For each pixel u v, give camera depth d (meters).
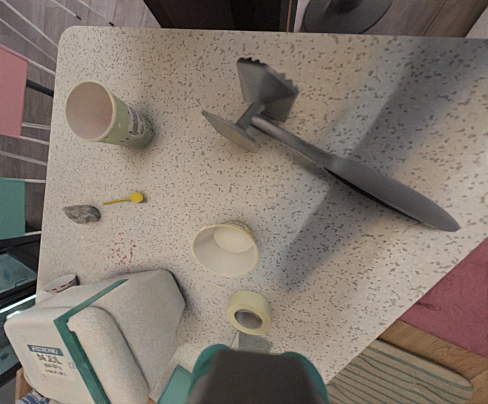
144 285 0.143
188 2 0.165
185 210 0.174
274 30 0.179
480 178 0.101
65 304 0.134
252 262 0.116
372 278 0.129
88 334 0.099
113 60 0.171
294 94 0.086
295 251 0.145
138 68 0.164
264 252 0.154
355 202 0.124
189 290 0.191
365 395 0.396
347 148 0.120
